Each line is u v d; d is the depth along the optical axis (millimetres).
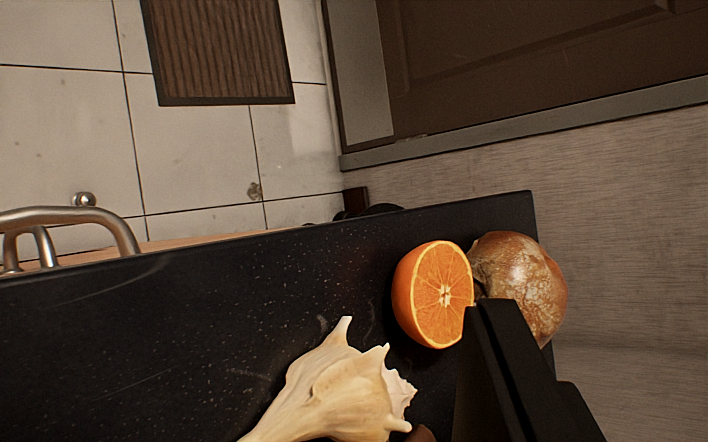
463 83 1316
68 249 1097
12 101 1050
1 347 232
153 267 279
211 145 1331
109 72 1178
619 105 1076
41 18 1095
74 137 1121
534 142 1212
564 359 1109
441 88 1359
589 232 1153
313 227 354
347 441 311
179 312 287
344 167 1596
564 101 1159
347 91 1570
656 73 1037
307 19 1570
